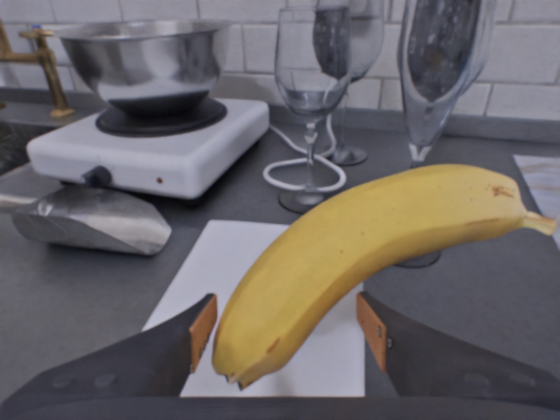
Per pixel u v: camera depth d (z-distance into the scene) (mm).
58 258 342
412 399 69
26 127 696
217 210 406
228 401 70
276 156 527
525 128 537
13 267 333
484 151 520
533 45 503
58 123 682
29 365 246
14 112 757
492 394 79
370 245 152
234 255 334
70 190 386
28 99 810
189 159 379
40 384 87
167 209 411
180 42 382
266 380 228
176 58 389
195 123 449
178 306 283
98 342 260
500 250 333
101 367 94
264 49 618
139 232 367
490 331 258
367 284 301
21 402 82
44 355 252
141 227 370
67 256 344
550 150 516
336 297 153
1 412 83
